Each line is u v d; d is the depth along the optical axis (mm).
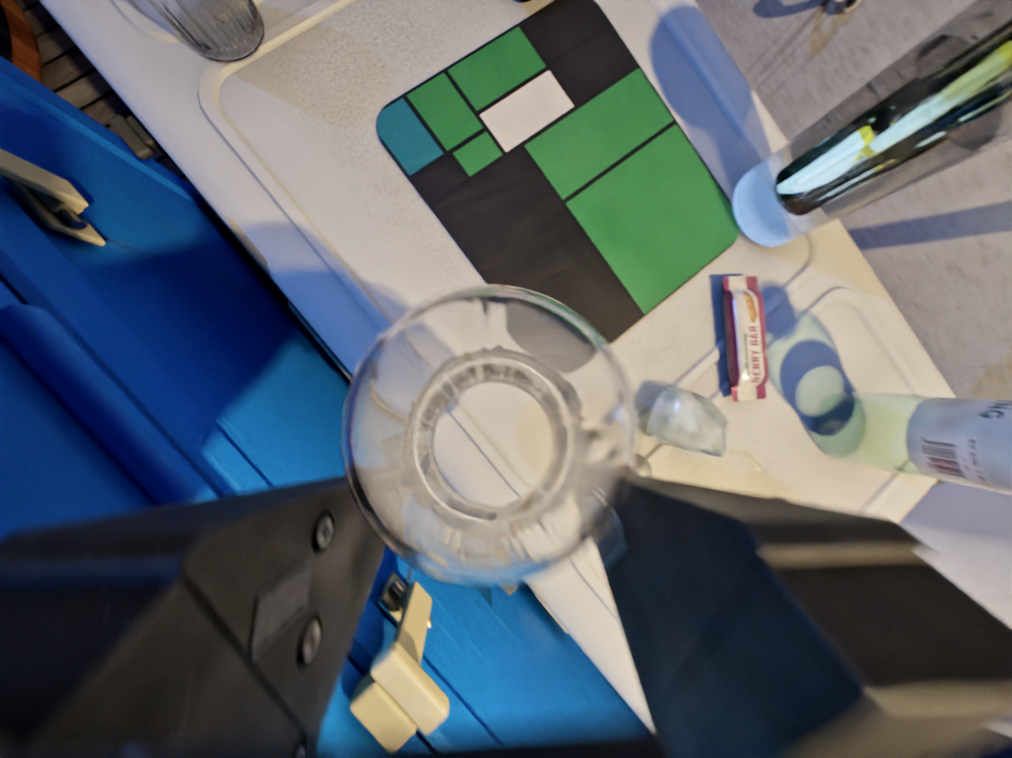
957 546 352
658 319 277
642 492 76
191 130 228
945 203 309
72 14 220
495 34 261
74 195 197
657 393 276
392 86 248
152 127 228
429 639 238
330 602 70
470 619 306
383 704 147
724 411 285
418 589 222
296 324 447
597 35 269
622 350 272
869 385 308
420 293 249
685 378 277
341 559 75
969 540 349
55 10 220
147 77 225
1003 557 328
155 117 227
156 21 224
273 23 237
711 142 288
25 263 163
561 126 263
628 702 276
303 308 240
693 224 279
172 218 346
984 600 335
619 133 271
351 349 242
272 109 236
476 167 253
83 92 578
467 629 290
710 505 55
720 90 287
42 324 136
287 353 361
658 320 277
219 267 363
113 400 140
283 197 233
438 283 251
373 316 241
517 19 264
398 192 248
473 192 252
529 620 434
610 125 270
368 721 146
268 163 235
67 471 121
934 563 361
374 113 246
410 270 248
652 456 271
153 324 217
